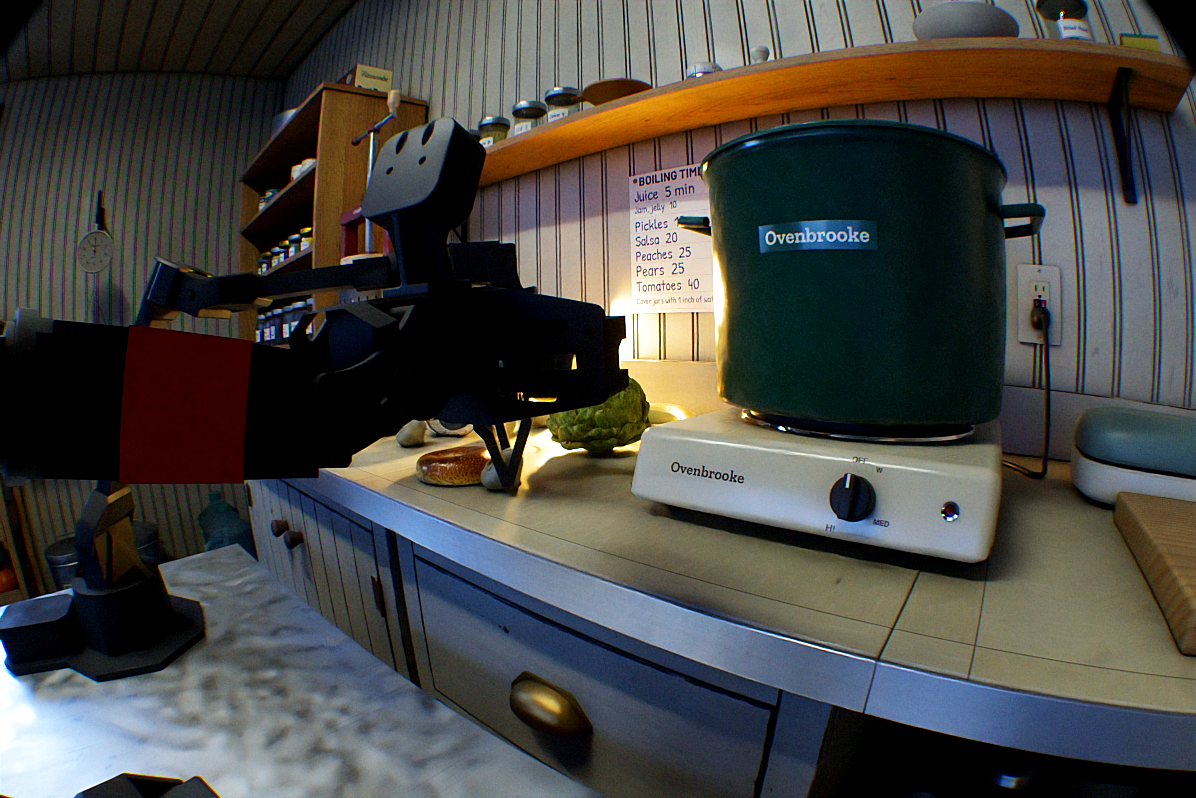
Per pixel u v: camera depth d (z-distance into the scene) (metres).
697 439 0.444
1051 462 0.588
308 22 1.792
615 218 1.071
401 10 1.499
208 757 0.321
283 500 0.923
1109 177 0.469
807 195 0.368
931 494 0.320
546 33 1.100
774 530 0.427
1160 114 0.366
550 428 0.704
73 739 0.277
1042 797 0.402
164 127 1.873
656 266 1.026
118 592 0.419
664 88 0.755
